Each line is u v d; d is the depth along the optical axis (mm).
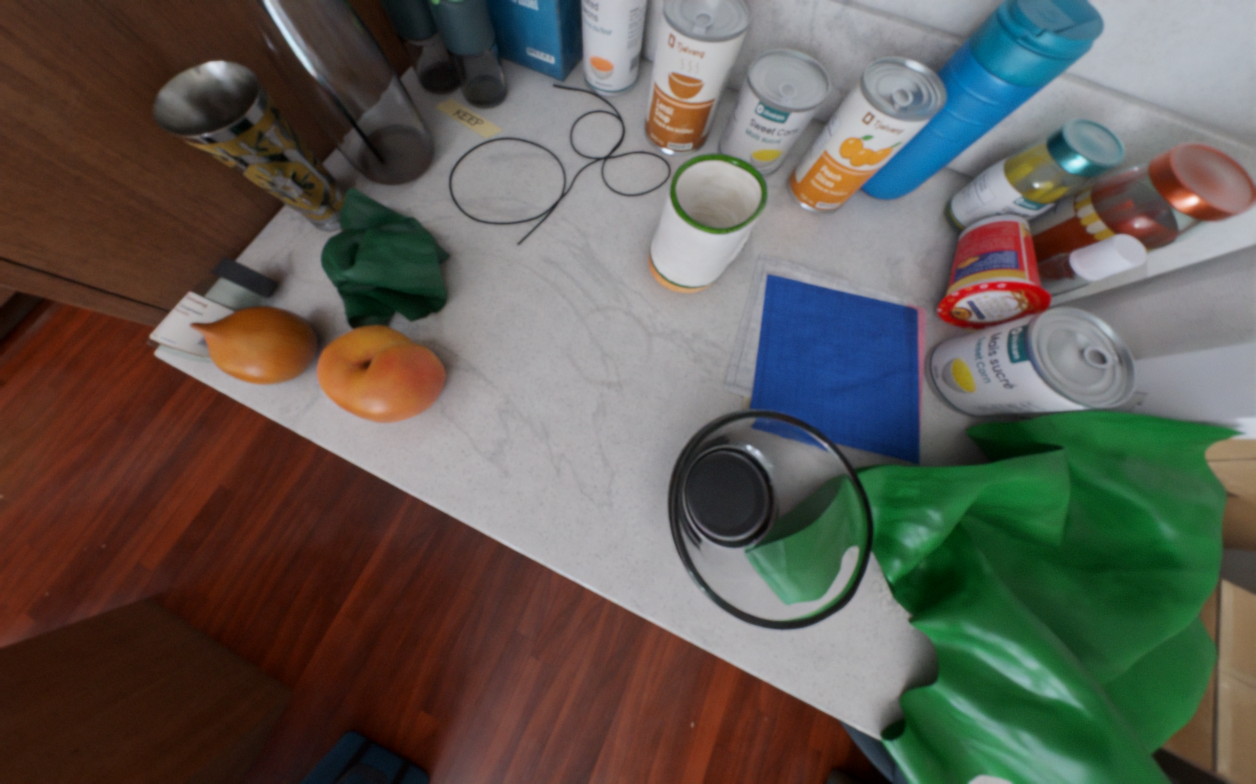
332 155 366
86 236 241
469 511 271
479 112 387
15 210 211
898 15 303
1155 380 227
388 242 264
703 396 301
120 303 273
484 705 964
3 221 208
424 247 277
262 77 292
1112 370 232
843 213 359
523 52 392
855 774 935
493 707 963
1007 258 282
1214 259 235
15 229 213
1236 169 249
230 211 312
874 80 264
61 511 1078
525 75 405
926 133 290
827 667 246
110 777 653
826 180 322
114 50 219
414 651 997
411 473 278
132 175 249
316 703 956
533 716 959
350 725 944
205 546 1060
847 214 359
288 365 263
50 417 1159
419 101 390
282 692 944
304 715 948
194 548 1058
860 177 309
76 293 249
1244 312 215
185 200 281
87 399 1179
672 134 352
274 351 252
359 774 831
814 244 347
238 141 234
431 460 281
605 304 323
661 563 263
